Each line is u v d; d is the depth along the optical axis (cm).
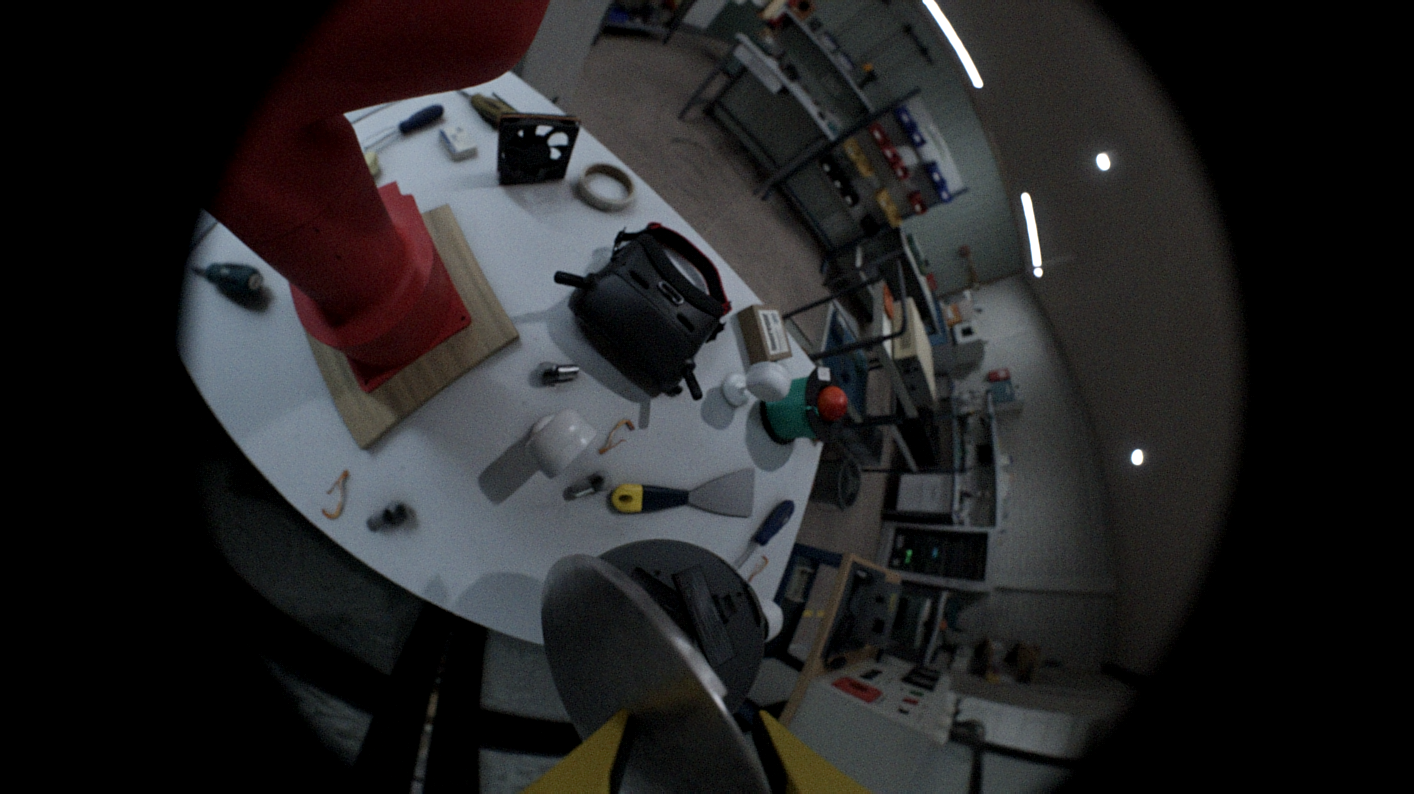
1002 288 307.0
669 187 139.0
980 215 150.3
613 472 28.6
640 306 26.3
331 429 10.8
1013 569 137.5
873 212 195.4
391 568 11.8
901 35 79.8
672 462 33.5
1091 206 69.5
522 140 20.8
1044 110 64.2
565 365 26.2
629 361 30.7
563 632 7.5
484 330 21.4
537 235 27.0
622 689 5.0
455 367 19.2
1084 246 95.7
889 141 132.5
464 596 15.5
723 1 178.6
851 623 39.6
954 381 267.9
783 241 206.5
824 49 101.2
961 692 64.3
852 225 222.3
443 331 18.4
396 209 11.3
